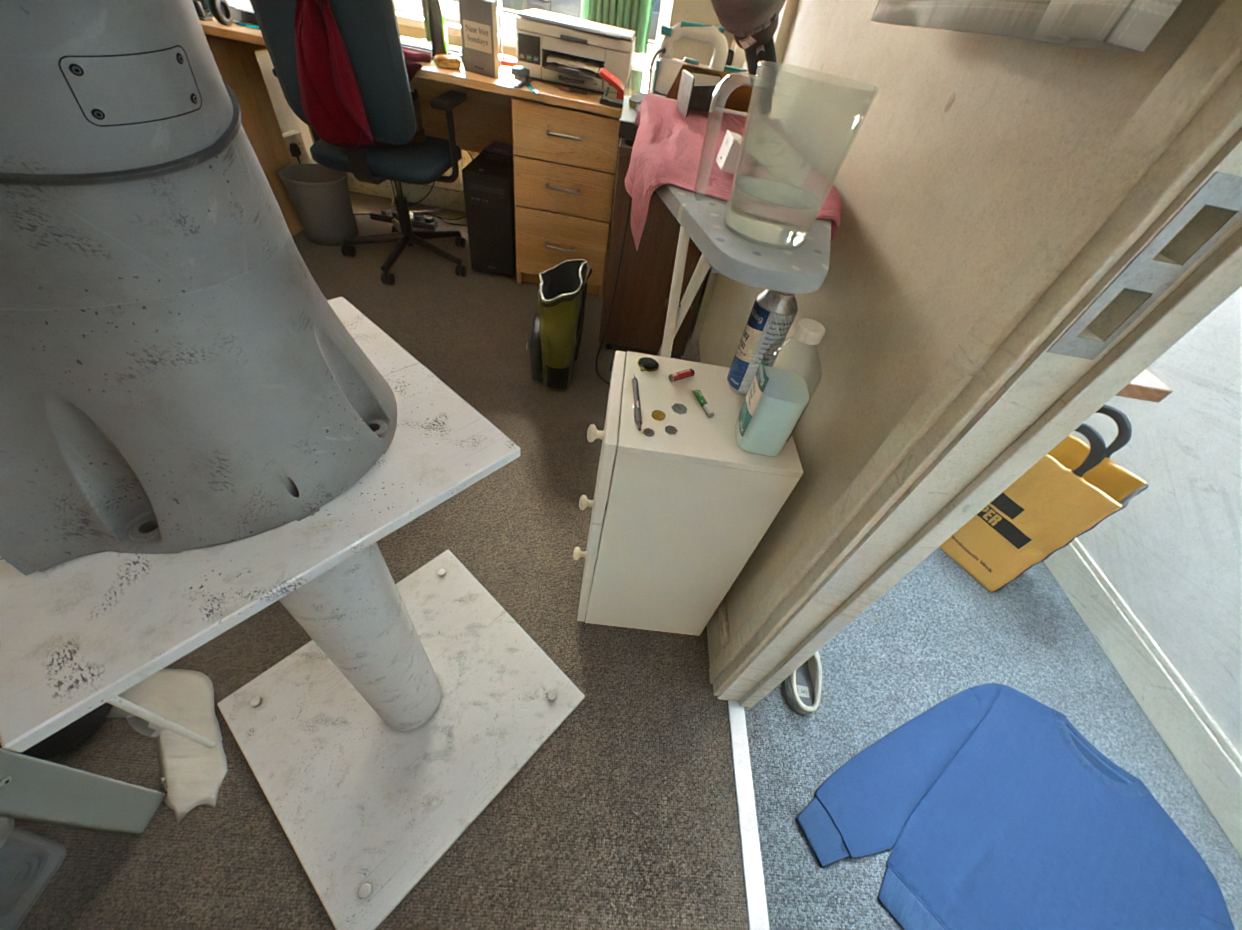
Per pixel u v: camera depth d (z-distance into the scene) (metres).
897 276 0.577
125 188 0.204
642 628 1.100
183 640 0.272
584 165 1.775
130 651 0.264
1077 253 0.341
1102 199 0.322
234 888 0.715
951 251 0.488
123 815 0.702
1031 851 0.906
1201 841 0.976
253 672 0.918
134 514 0.305
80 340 0.231
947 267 0.491
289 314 0.298
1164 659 1.139
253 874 0.729
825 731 1.010
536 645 1.028
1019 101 0.427
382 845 0.766
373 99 1.514
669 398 0.757
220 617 0.284
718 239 0.508
